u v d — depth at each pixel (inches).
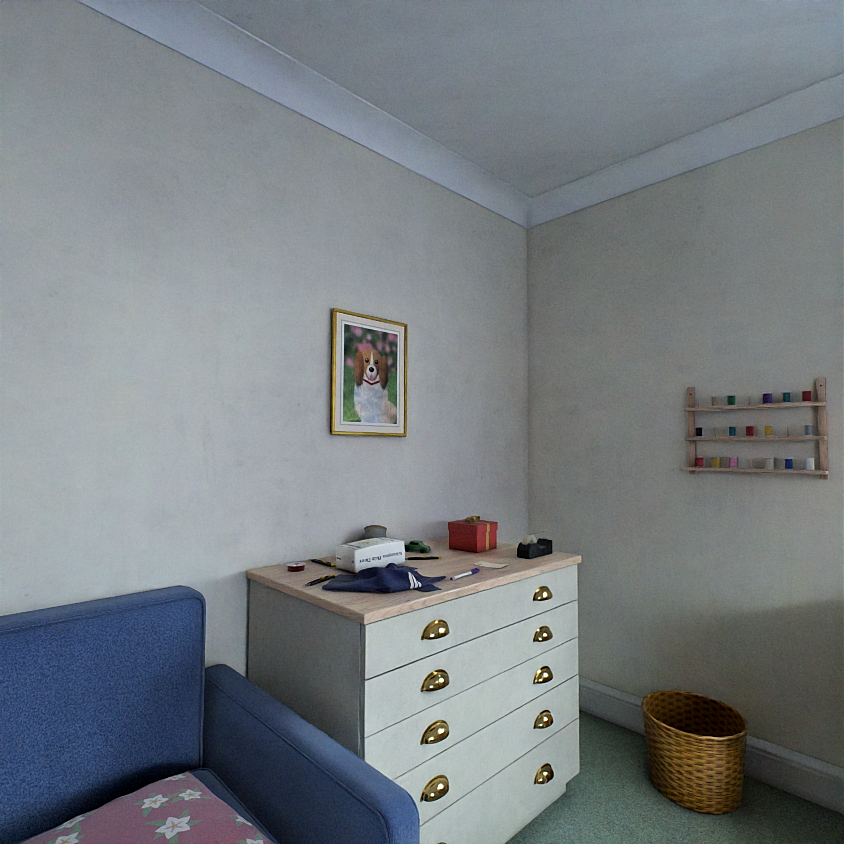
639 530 91.02
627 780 76.27
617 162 92.22
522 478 106.53
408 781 50.97
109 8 56.51
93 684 46.52
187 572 60.43
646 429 90.84
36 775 43.50
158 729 50.02
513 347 105.93
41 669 43.85
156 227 59.37
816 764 71.87
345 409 75.73
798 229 76.15
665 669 87.00
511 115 79.35
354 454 77.50
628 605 91.88
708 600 82.74
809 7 59.73
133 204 57.79
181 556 60.03
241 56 65.92
